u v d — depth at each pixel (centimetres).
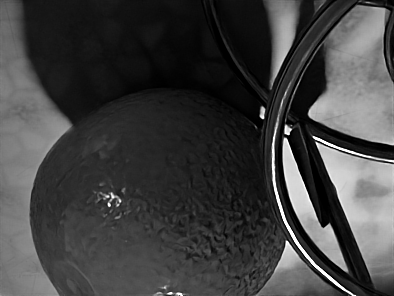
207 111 22.8
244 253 22.0
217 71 25.5
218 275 21.7
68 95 26.1
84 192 21.6
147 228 21.1
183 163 21.5
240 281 22.2
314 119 26.4
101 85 25.9
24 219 28.8
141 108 22.6
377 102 26.0
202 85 25.8
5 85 25.9
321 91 25.8
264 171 18.1
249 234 22.1
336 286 19.8
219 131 22.4
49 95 26.1
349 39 24.8
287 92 16.9
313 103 26.0
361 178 27.6
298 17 24.5
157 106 22.6
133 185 21.3
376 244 29.1
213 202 21.5
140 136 21.8
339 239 21.8
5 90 26.0
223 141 22.2
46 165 22.9
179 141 21.8
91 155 21.9
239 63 25.1
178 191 21.3
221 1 24.3
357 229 28.7
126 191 21.2
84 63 25.5
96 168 21.6
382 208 28.2
